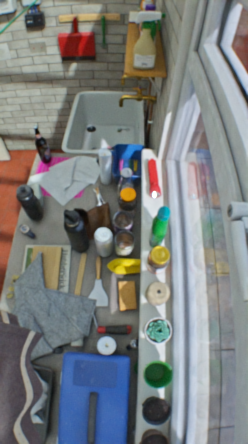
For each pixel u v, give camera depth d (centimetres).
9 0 109.5
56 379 80.0
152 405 59.9
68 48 148.2
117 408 61.7
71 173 119.5
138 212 112.2
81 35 138.2
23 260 100.9
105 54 157.0
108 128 181.4
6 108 200.4
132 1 120.8
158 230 78.0
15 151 249.3
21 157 245.2
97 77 174.9
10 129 223.9
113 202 114.4
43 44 148.0
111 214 111.5
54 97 192.0
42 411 71.3
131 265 92.8
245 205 29.6
